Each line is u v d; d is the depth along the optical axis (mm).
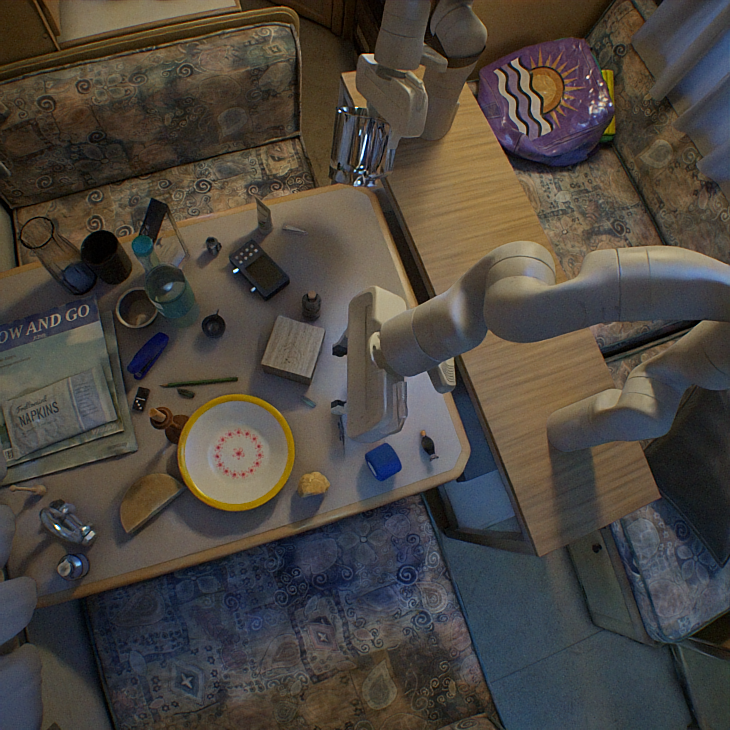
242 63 1170
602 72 1457
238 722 1068
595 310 454
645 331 1454
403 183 1168
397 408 597
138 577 903
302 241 1122
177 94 1176
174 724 1049
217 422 978
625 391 778
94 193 1378
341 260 1120
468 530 1441
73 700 949
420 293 1615
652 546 1267
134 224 1367
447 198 1171
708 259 416
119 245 974
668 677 1609
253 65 1182
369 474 1004
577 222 1504
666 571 1250
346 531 1232
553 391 1072
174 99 1187
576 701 1559
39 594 868
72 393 952
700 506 1202
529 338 485
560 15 1462
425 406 1054
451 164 1199
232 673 1100
